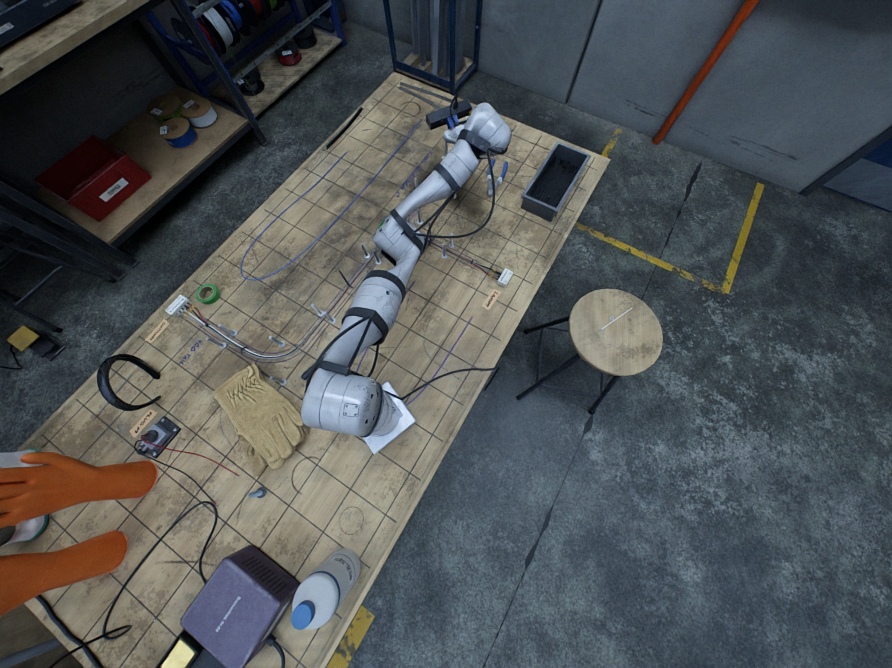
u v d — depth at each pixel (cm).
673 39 185.7
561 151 106.1
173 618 66.4
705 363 173.7
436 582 140.3
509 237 98.8
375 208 103.1
